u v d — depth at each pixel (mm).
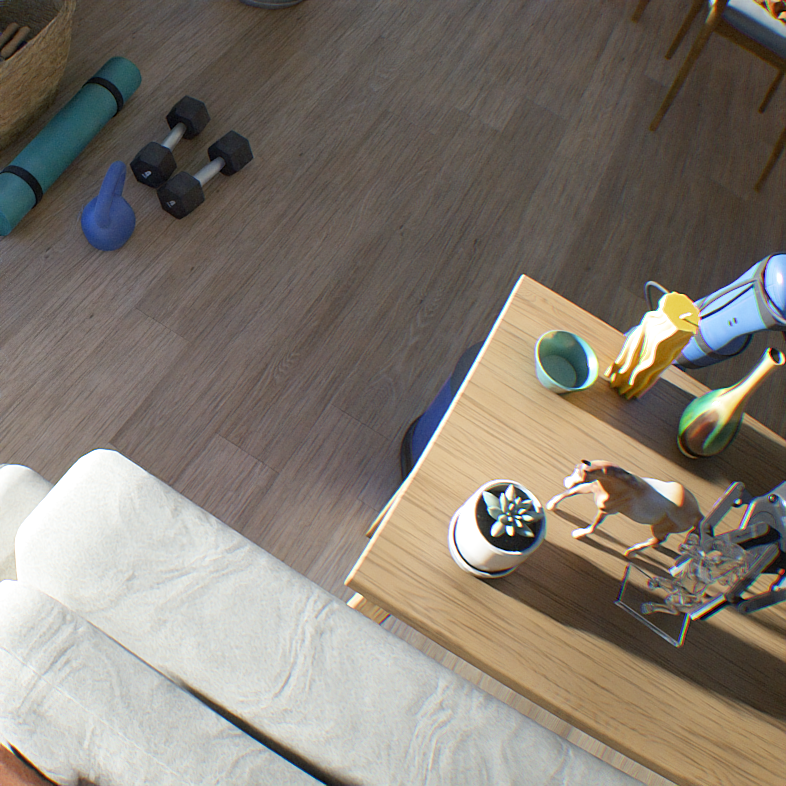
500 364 1100
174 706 772
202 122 2358
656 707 819
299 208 2268
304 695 817
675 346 975
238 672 832
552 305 1159
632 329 1309
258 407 1922
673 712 812
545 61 2691
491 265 2175
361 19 2761
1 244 2170
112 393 1934
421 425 1775
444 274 2154
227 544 914
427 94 2556
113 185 2016
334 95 2533
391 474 1829
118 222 2092
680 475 999
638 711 819
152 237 2196
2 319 2041
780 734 771
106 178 2022
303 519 1767
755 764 753
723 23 2229
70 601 905
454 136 2453
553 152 2435
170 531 921
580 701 834
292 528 1755
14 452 1843
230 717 841
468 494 991
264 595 880
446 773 762
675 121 2559
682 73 2374
